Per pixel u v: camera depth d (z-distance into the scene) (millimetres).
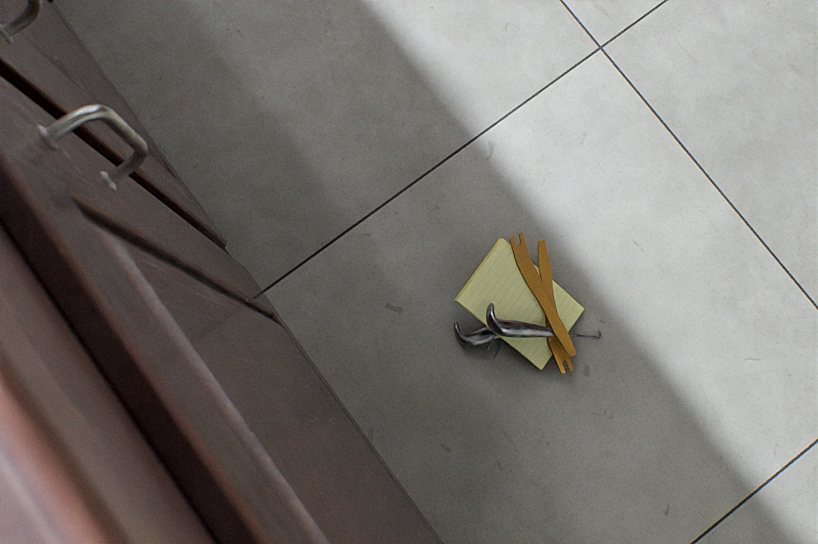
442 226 1072
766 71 1115
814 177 1089
